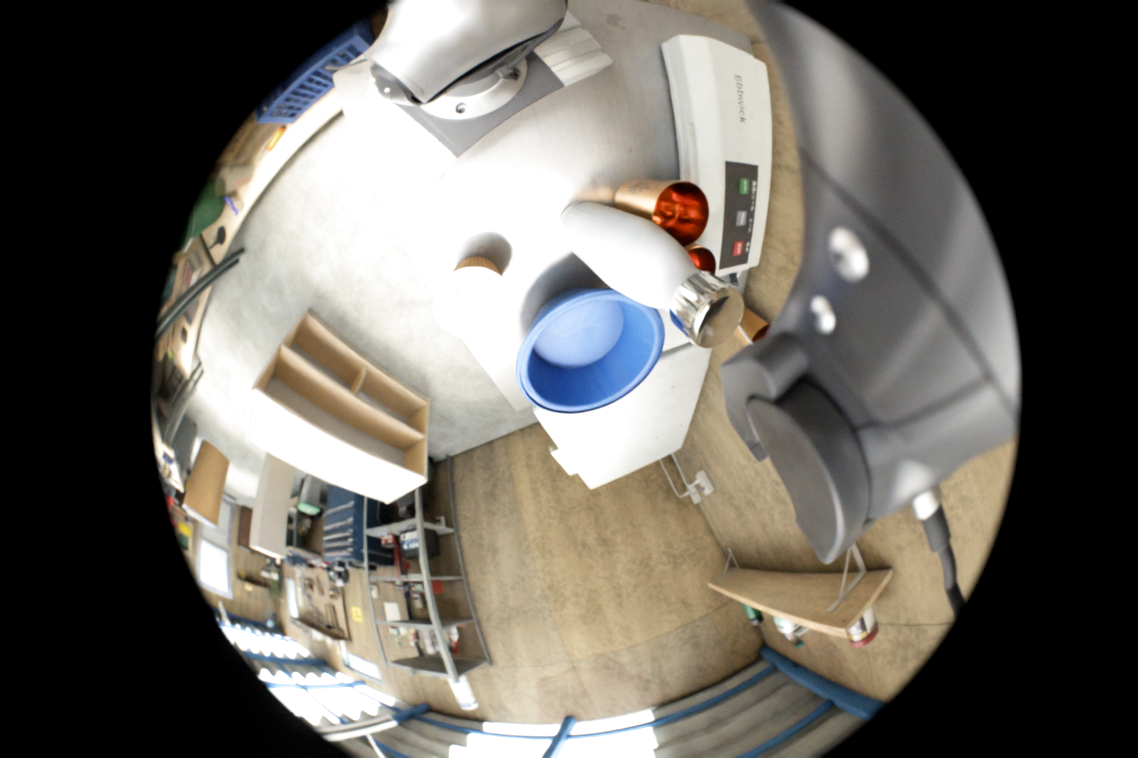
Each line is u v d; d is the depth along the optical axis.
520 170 0.204
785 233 0.294
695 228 0.229
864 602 0.129
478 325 0.281
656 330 0.361
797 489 0.051
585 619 1.073
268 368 0.402
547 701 0.679
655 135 0.199
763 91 0.091
